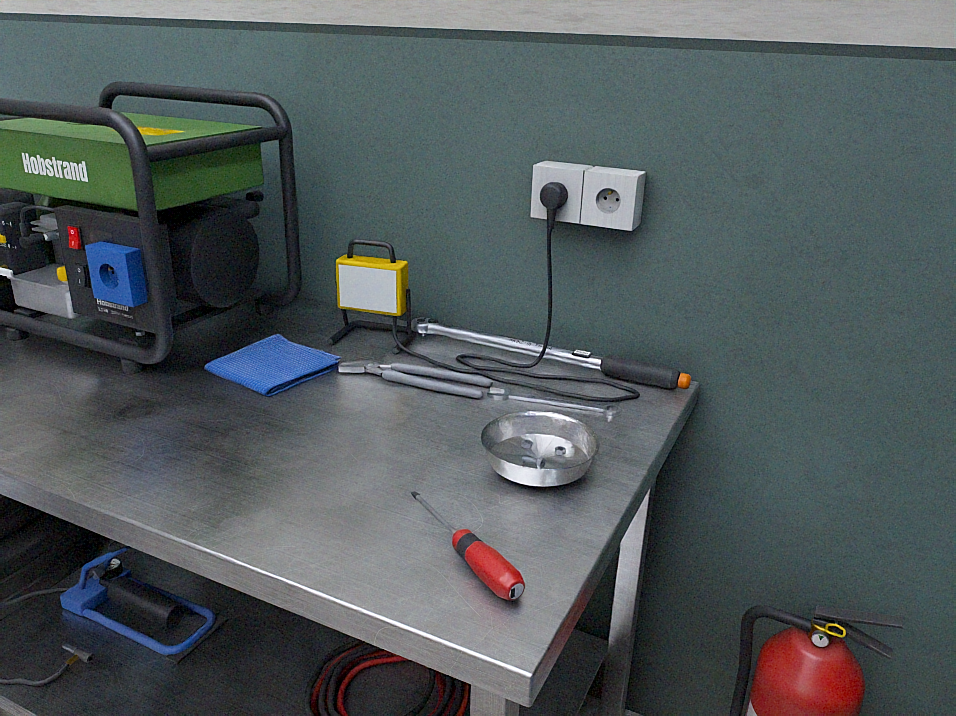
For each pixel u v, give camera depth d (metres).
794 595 1.337
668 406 1.189
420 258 1.435
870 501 1.224
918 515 1.199
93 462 1.000
